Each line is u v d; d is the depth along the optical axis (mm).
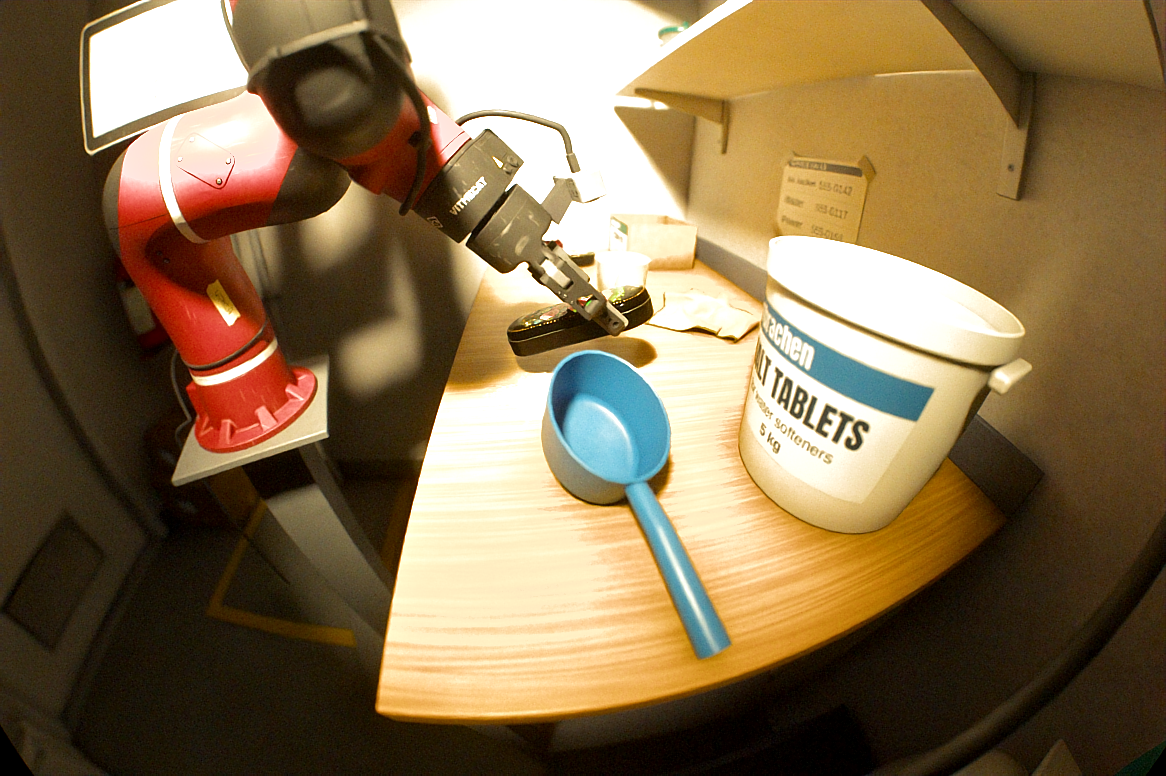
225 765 327
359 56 122
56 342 446
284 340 989
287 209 264
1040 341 198
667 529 206
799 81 450
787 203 592
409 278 1017
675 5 736
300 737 493
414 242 968
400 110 164
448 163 254
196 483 873
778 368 242
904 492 202
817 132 479
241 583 827
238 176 211
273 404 387
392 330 1086
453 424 349
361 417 1222
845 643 374
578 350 488
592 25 749
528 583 213
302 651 708
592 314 321
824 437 214
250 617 737
